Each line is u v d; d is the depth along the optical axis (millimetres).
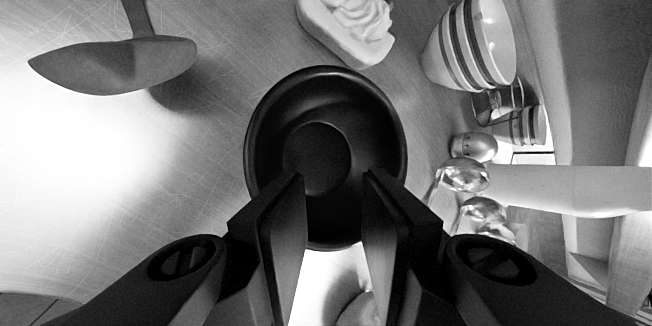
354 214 185
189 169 143
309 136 188
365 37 183
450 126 317
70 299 107
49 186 102
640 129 239
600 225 520
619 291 542
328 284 207
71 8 103
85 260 111
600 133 339
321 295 204
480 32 173
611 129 324
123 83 66
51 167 102
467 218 361
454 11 200
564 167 262
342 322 198
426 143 283
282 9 173
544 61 309
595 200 220
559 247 715
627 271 447
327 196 200
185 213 142
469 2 182
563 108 348
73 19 104
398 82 251
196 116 144
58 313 631
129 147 123
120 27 115
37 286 101
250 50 161
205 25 143
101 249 115
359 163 211
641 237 345
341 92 169
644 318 815
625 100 284
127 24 117
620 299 578
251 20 160
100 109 113
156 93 130
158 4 125
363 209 64
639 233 340
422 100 277
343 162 208
